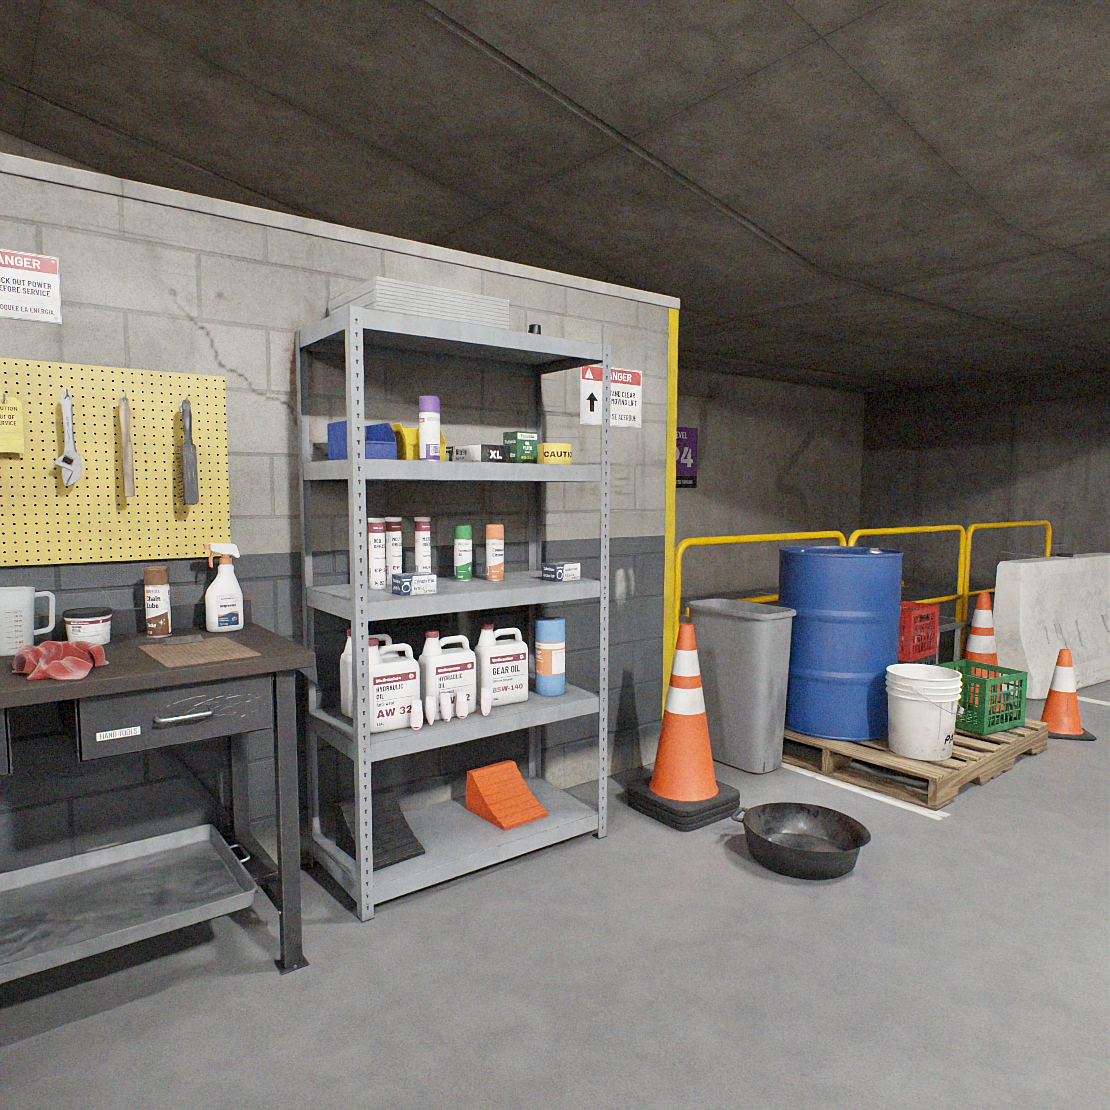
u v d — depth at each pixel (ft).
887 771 11.883
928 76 10.542
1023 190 12.682
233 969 6.930
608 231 16.611
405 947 7.275
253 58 12.731
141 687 5.918
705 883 8.480
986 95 10.705
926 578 35.574
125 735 5.963
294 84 13.258
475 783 9.449
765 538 13.990
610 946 7.303
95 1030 6.138
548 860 8.996
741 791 11.078
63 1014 6.323
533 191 15.473
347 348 7.240
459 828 9.088
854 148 12.364
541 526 10.539
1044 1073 5.716
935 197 13.305
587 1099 5.465
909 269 16.563
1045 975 6.878
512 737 10.509
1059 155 11.675
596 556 11.172
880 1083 5.619
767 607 12.227
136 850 7.603
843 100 11.305
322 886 8.387
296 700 8.667
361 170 15.825
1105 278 17.185
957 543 34.369
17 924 6.418
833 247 15.623
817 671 11.981
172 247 7.580
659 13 10.257
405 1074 5.692
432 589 8.100
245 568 8.227
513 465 8.387
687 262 17.431
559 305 10.445
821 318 21.318
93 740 5.836
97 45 13.108
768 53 10.635
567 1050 5.943
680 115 12.299
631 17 10.413
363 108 13.618
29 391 6.913
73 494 7.174
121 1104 5.400
